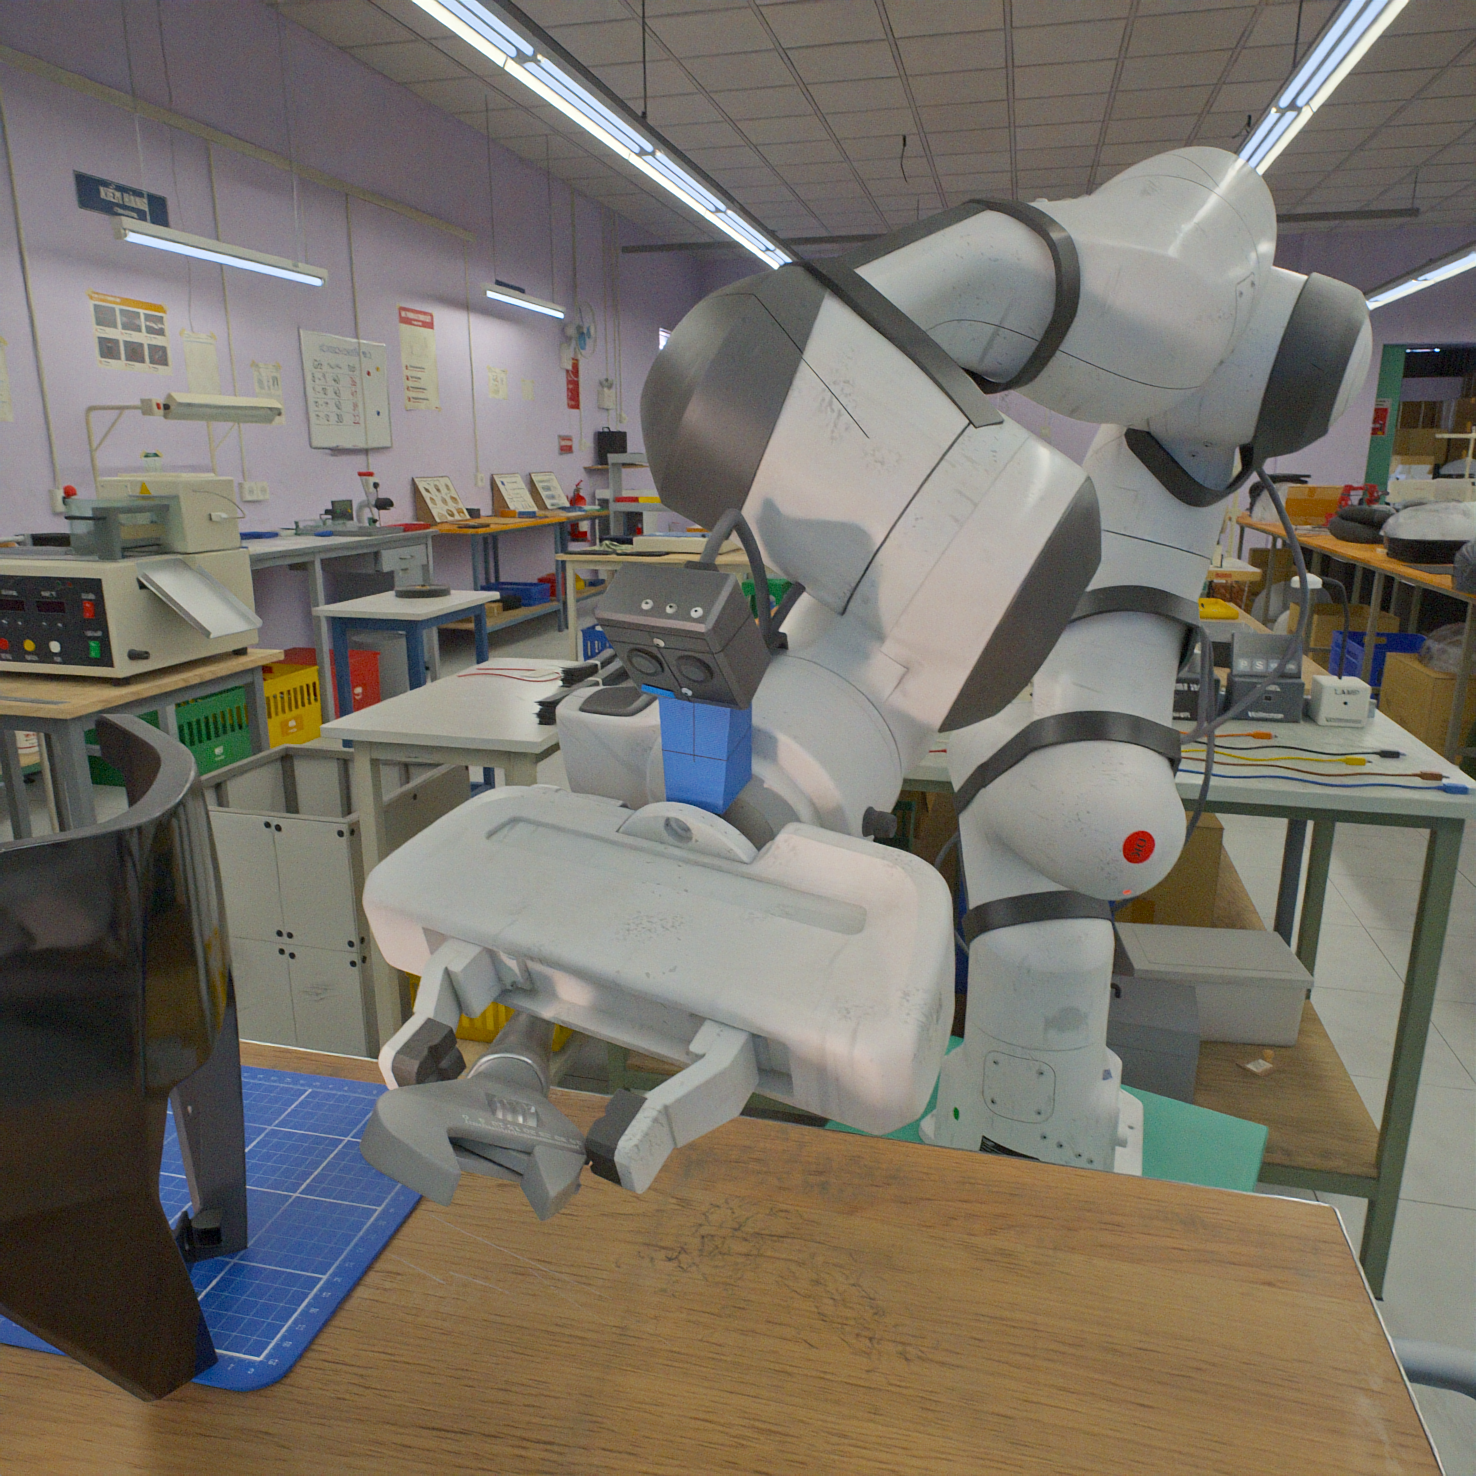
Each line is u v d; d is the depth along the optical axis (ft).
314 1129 2.083
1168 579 2.464
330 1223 1.829
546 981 1.154
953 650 1.269
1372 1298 1.683
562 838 1.251
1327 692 5.828
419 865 1.225
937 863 3.367
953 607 1.231
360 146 19.986
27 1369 1.549
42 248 13.731
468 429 24.504
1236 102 22.172
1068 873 2.404
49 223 13.806
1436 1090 7.129
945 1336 1.607
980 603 1.219
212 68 16.332
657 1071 6.126
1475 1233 5.823
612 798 1.433
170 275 15.789
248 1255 1.756
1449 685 14.322
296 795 8.115
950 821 10.182
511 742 5.595
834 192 29.860
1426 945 4.905
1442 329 35.092
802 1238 1.807
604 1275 1.726
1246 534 37.969
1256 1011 6.270
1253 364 2.095
